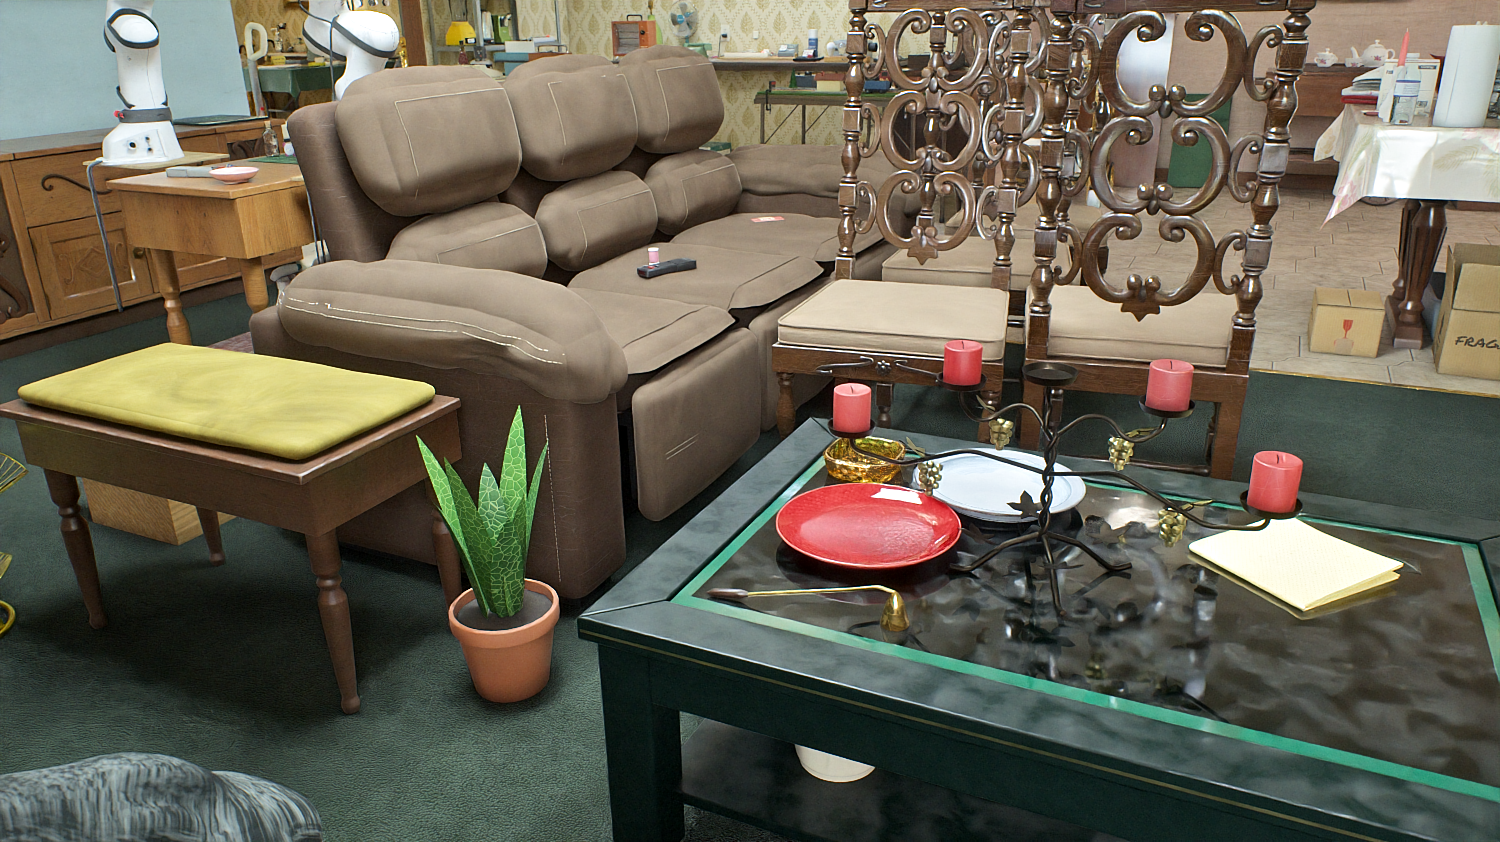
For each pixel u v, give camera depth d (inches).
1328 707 47.30
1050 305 87.22
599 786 66.55
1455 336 132.87
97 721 73.55
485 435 81.61
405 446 73.40
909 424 122.24
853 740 51.09
